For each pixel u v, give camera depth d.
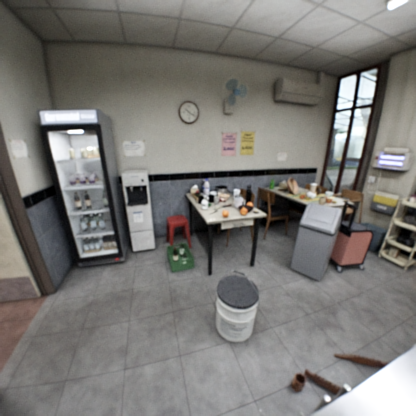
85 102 2.113
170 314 1.558
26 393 0.926
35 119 1.682
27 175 1.529
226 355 1.218
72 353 1.200
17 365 1.073
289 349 1.235
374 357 1.108
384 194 2.291
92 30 1.708
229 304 1.202
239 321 1.226
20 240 1.499
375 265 2.102
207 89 2.443
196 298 1.734
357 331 1.315
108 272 2.103
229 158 2.863
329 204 2.226
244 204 2.137
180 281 1.967
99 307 1.614
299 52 2.202
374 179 2.424
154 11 1.504
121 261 2.320
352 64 2.398
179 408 0.926
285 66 2.615
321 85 2.653
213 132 2.662
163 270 2.149
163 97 2.333
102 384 1.027
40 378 1.019
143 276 2.044
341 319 1.436
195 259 2.363
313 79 2.802
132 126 2.348
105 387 1.013
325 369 1.082
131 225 2.380
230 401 0.956
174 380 1.068
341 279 1.910
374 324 1.354
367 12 1.361
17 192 1.378
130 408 0.917
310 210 1.906
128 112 2.281
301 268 2.015
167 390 1.014
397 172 2.158
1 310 1.497
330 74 2.827
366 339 1.243
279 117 2.863
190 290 1.837
